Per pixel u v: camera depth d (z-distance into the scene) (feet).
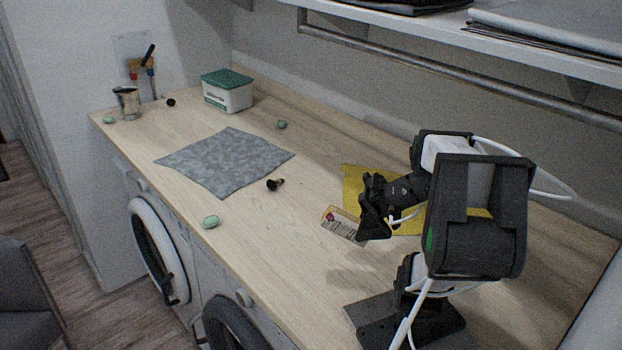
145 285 6.346
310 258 2.871
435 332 2.287
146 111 4.900
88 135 4.959
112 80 4.874
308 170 3.851
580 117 1.861
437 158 1.412
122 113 4.651
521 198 1.317
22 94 5.040
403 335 1.459
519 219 1.303
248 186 3.606
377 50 2.640
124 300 6.088
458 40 2.163
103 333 5.595
